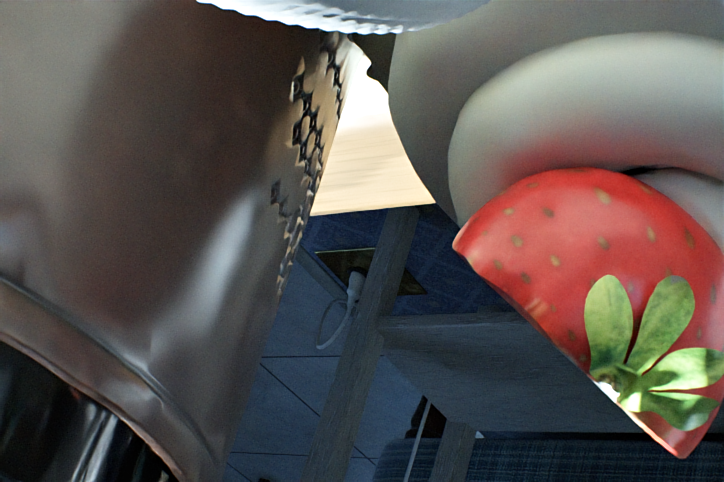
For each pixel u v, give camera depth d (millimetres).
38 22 115
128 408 115
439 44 112
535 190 103
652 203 103
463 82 114
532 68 107
